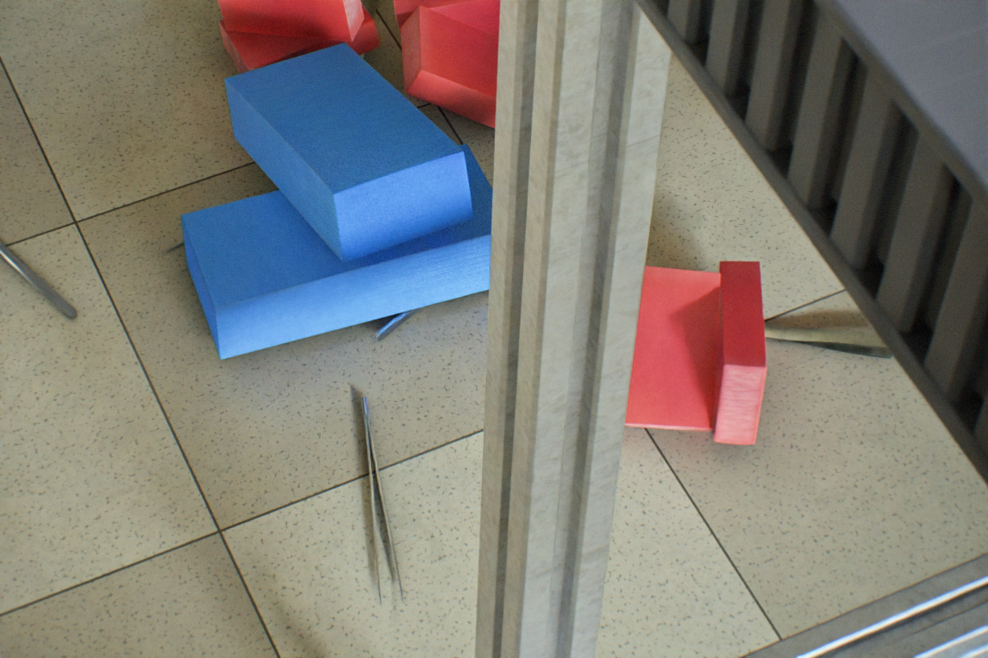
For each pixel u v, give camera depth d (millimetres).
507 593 704
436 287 1265
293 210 1272
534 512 654
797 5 293
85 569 1159
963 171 261
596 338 603
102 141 1370
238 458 1209
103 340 1263
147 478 1199
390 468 1205
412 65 1337
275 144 1264
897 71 270
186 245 1279
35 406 1231
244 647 1129
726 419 1188
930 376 288
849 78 288
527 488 644
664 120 1387
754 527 1181
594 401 624
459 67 1342
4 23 1441
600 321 595
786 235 1322
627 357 612
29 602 1145
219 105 1392
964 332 276
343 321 1258
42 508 1185
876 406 1237
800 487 1199
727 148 1371
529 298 581
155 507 1186
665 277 1216
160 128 1378
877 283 299
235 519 1182
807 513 1188
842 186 295
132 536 1174
